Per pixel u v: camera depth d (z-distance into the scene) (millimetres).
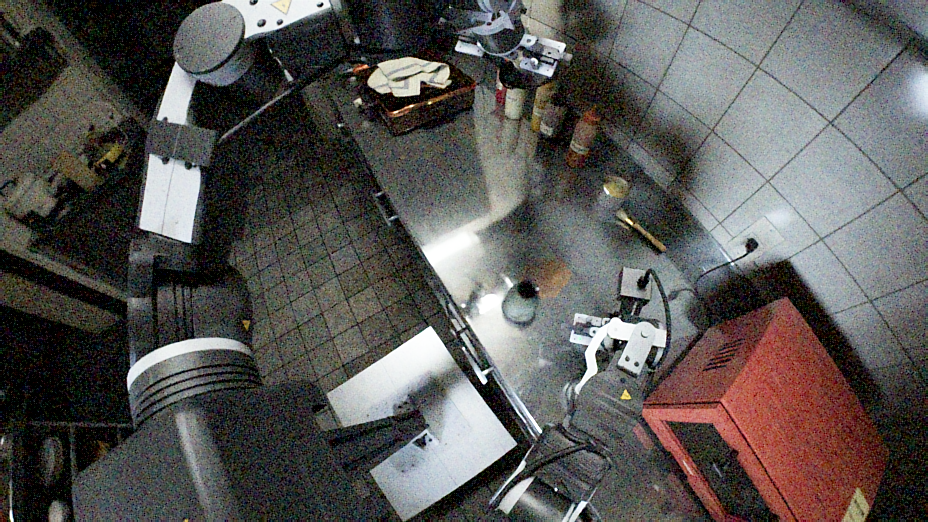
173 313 146
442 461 700
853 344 311
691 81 429
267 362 1257
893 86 157
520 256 623
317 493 135
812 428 236
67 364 1133
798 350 290
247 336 193
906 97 148
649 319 286
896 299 229
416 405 765
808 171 312
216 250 174
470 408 770
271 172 1875
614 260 616
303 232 1614
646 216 673
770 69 294
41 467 425
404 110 737
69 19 827
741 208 462
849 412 235
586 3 515
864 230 256
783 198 372
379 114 835
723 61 355
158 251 143
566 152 775
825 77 229
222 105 167
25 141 634
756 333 331
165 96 130
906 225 196
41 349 1033
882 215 225
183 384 123
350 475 228
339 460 231
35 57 493
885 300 246
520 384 503
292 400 183
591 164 754
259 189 1799
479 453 710
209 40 125
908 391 219
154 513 67
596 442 226
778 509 204
